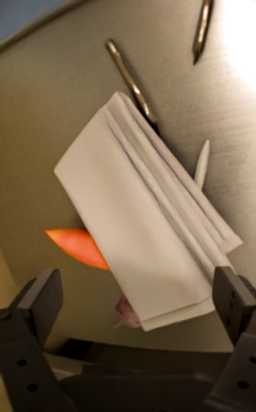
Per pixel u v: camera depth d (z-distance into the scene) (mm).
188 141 265
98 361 520
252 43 212
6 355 56
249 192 257
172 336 353
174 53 241
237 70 225
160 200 241
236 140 247
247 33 210
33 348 60
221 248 231
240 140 245
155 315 248
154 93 262
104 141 253
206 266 229
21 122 335
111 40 249
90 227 282
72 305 408
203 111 250
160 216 231
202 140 259
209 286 219
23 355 57
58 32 277
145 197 235
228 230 224
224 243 230
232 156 253
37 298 94
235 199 265
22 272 431
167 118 265
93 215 279
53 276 113
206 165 258
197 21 223
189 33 230
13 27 1212
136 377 58
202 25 212
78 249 309
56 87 300
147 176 242
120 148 247
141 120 252
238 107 236
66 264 383
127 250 260
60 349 564
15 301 97
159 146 246
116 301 369
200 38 217
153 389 53
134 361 500
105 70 272
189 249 243
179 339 350
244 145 245
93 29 262
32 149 341
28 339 63
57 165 311
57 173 310
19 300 98
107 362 512
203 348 340
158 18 235
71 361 452
